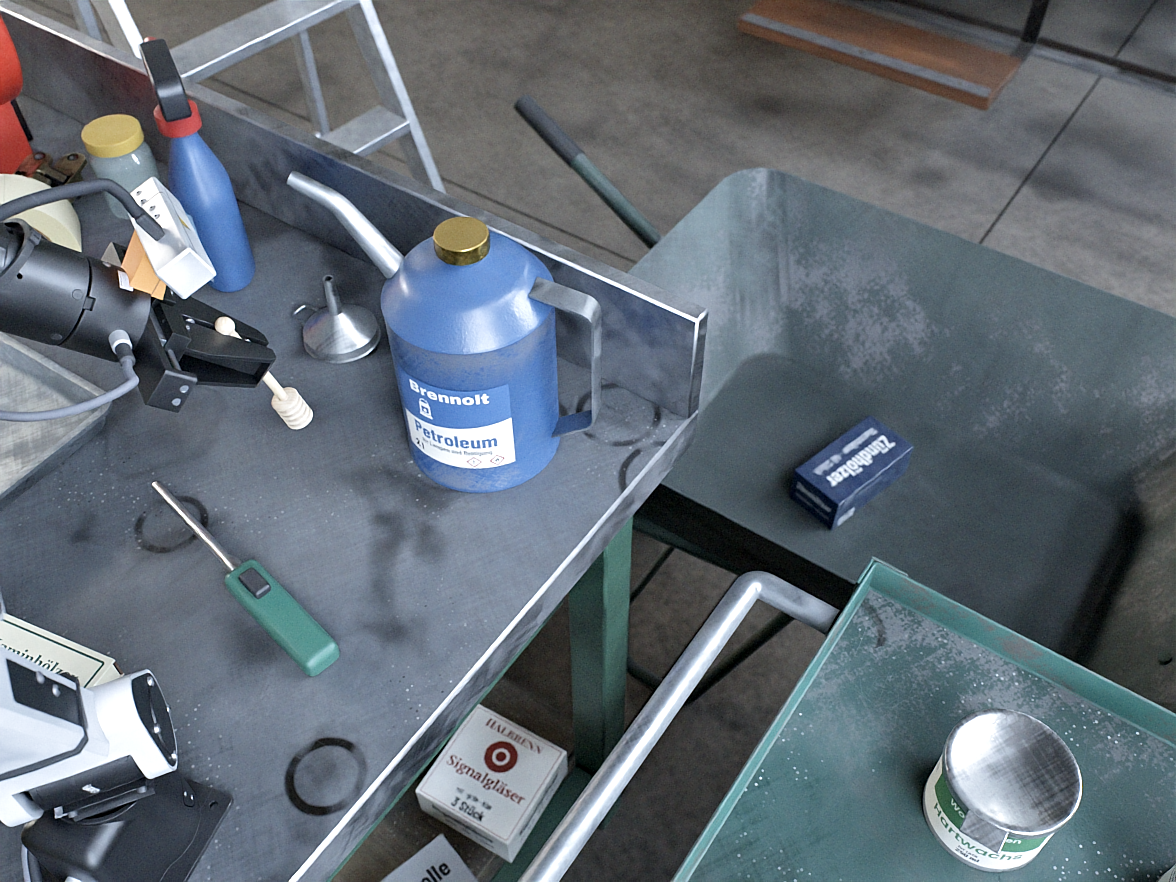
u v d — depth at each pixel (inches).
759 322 67.38
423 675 31.43
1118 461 59.35
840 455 59.38
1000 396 61.65
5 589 33.47
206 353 26.26
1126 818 28.98
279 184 43.67
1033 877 27.98
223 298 42.28
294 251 44.15
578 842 27.95
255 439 37.46
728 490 60.86
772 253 66.07
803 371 66.98
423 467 36.18
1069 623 55.02
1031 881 27.91
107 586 33.52
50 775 22.99
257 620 32.14
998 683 31.63
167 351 25.63
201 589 33.43
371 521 35.10
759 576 33.11
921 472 61.61
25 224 23.86
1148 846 28.48
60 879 26.60
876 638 32.64
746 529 47.42
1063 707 31.11
